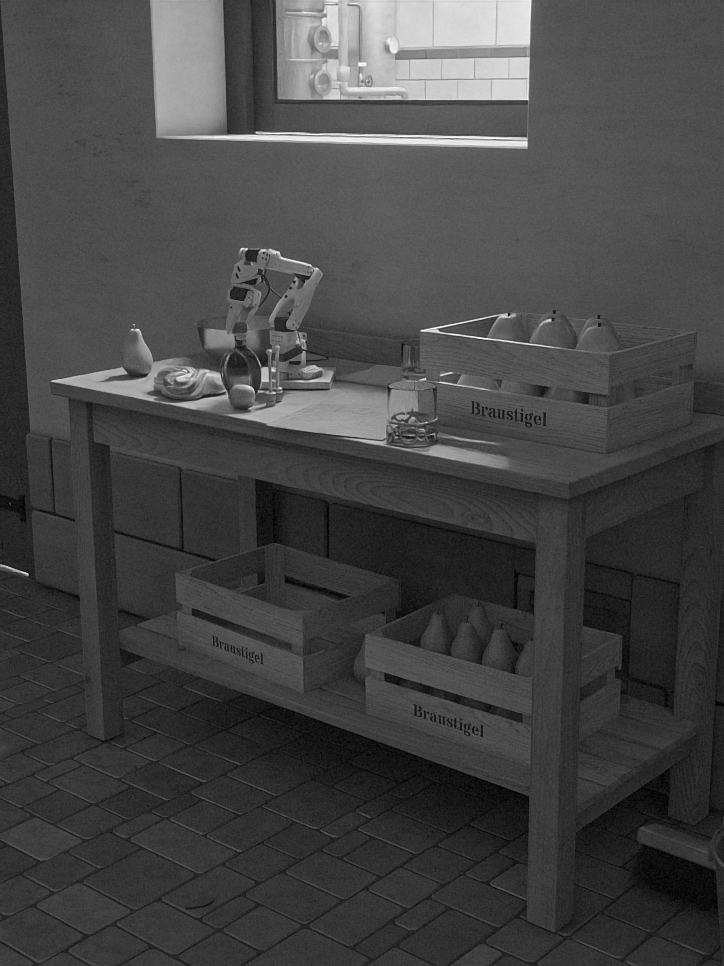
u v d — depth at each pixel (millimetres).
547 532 2394
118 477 4004
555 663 2438
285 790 3083
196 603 3205
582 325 2800
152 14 3585
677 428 2660
